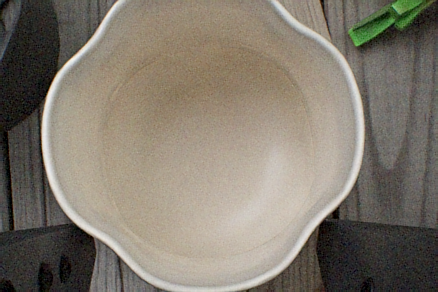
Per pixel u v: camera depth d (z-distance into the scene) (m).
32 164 0.224
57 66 0.224
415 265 0.083
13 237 0.105
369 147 0.219
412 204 0.219
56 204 0.224
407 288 0.087
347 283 0.124
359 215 0.219
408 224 0.219
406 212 0.219
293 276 0.221
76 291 0.134
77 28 0.223
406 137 0.219
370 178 0.219
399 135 0.219
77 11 0.223
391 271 0.094
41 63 0.195
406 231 0.105
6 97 0.179
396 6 0.194
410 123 0.218
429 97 0.218
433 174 0.218
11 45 0.150
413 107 0.218
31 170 0.224
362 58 0.219
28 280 0.098
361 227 0.118
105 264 0.224
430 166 0.218
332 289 0.138
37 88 0.204
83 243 0.143
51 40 0.203
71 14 0.223
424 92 0.218
